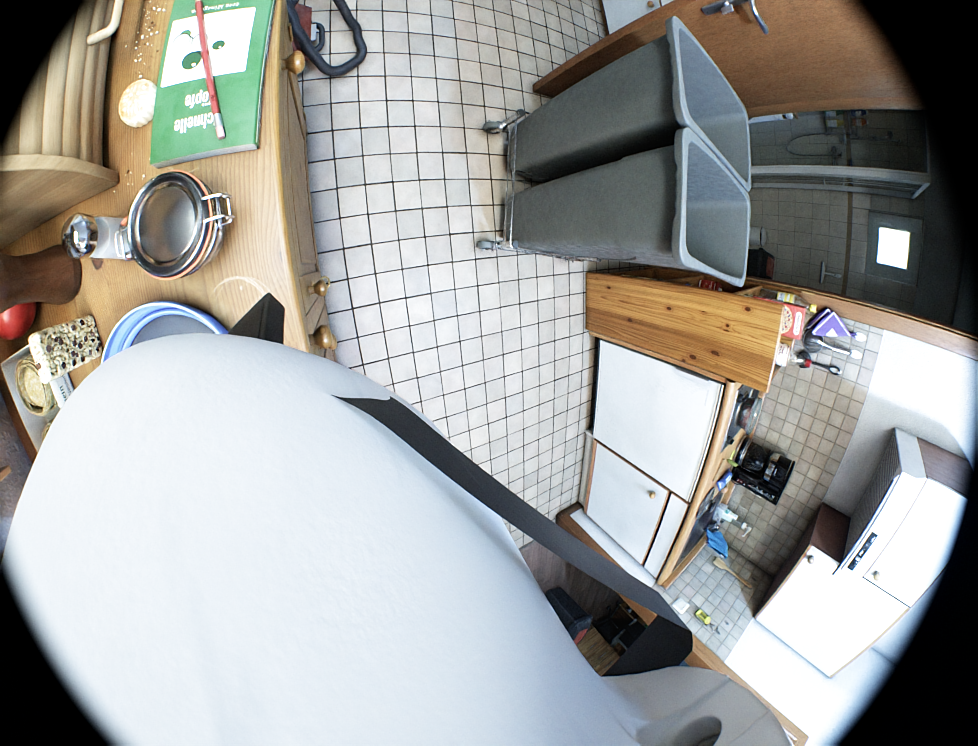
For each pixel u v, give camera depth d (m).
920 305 0.829
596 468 1.765
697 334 0.996
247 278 0.233
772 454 1.031
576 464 1.914
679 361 1.126
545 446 1.721
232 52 0.149
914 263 0.844
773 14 0.295
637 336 1.288
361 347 1.128
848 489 0.689
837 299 0.718
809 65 0.383
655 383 1.264
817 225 1.709
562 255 1.160
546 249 1.070
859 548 0.449
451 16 0.872
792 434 1.000
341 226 0.980
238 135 0.181
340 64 0.786
